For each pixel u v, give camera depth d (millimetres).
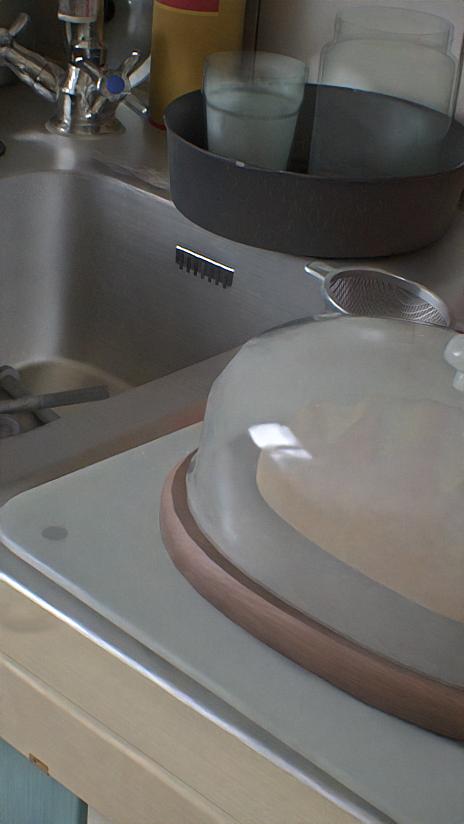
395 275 855
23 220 1063
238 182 932
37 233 1074
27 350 1108
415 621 554
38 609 589
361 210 929
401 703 525
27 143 1107
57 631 578
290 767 516
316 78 1143
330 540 577
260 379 786
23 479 674
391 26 1080
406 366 828
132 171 1070
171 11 1116
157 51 1141
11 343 1096
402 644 540
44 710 548
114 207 1055
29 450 697
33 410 1028
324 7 1116
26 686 552
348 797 504
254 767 517
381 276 855
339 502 570
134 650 567
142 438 723
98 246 1076
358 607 559
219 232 963
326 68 1133
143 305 1061
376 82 1105
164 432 732
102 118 1119
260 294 980
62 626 581
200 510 611
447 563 540
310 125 1112
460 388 809
